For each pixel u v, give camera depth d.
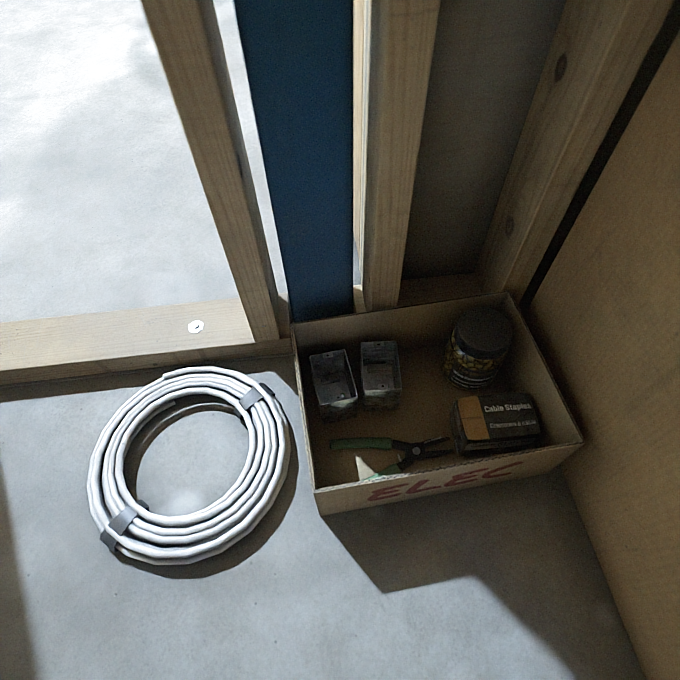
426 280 0.696
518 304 0.638
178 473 0.575
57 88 1.129
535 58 0.440
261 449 0.564
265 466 0.550
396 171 0.425
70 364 0.625
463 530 0.530
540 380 0.541
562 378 0.540
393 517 0.540
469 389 0.615
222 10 1.377
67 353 0.632
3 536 0.536
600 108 0.396
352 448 0.584
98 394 0.641
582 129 0.411
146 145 0.983
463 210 0.594
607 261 0.434
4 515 0.549
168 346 0.635
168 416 0.619
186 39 0.312
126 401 0.634
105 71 1.174
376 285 0.564
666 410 0.380
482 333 0.554
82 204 0.875
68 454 0.591
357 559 0.515
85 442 0.600
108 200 0.881
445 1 0.390
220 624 0.482
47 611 0.492
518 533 0.527
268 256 0.595
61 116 1.055
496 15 0.404
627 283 0.410
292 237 0.499
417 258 0.662
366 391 0.560
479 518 0.537
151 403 0.602
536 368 0.547
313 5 0.317
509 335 0.552
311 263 0.537
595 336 0.466
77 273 0.773
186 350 0.633
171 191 0.893
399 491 0.506
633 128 0.381
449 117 0.481
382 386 0.561
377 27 0.354
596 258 0.450
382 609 0.487
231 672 0.458
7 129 1.029
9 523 0.544
